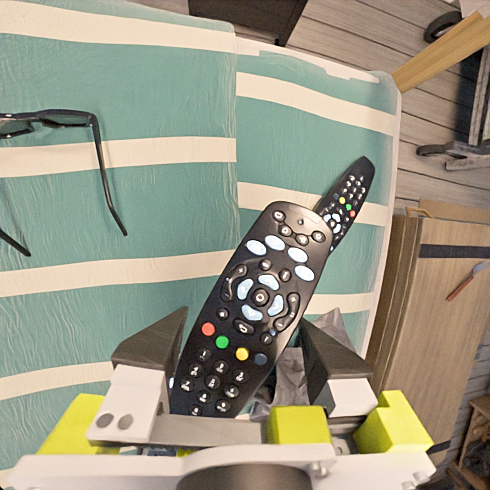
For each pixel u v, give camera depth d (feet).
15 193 0.784
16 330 0.857
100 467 0.211
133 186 0.897
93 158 0.838
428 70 1.131
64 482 0.208
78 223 0.862
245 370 0.445
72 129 0.799
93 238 0.887
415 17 3.013
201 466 0.210
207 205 0.981
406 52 3.069
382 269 1.295
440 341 2.098
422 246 1.791
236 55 0.900
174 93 0.870
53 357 0.913
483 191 3.948
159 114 0.873
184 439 0.249
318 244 0.503
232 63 0.899
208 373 0.441
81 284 0.901
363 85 1.068
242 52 0.916
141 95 0.839
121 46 0.772
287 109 1.001
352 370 0.347
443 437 2.457
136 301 0.972
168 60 0.827
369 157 1.138
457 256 1.938
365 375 0.344
